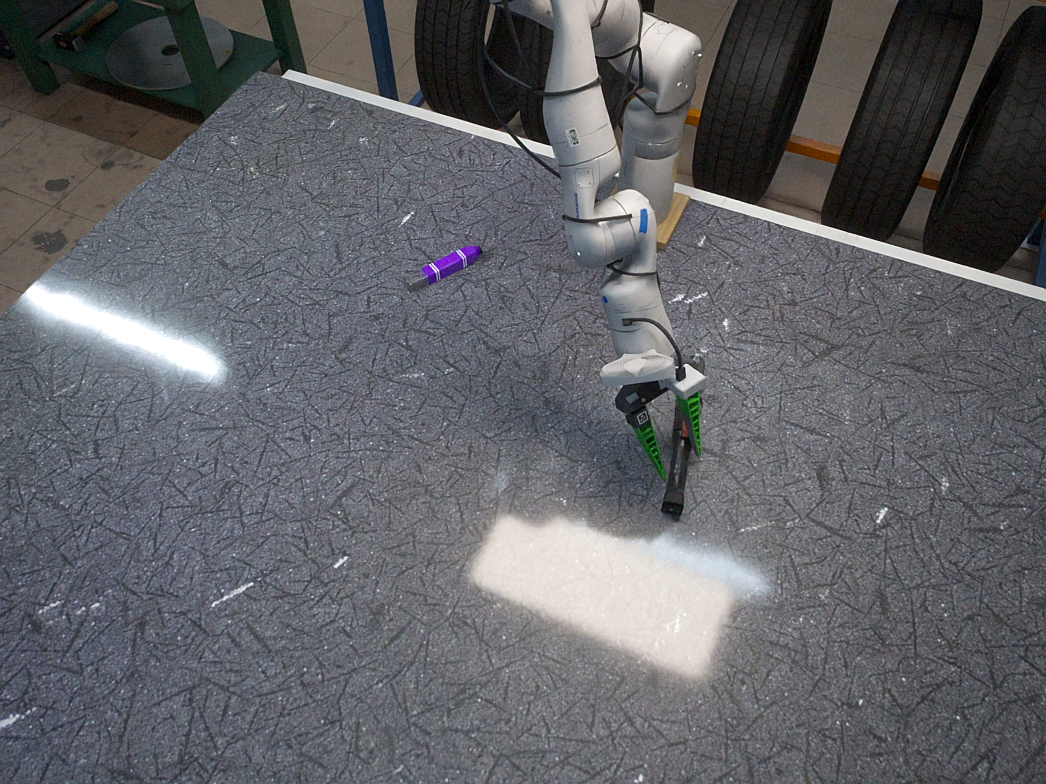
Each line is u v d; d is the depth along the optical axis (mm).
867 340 1349
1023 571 1130
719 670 1061
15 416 1287
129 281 1437
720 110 2068
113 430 1270
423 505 1194
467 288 1420
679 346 1347
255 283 1432
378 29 2394
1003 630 1086
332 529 1175
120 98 2967
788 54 1986
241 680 1061
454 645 1082
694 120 2641
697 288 1414
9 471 1233
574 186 982
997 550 1147
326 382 1315
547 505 1192
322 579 1134
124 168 2764
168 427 1272
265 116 1678
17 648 1088
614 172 982
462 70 2289
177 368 1334
